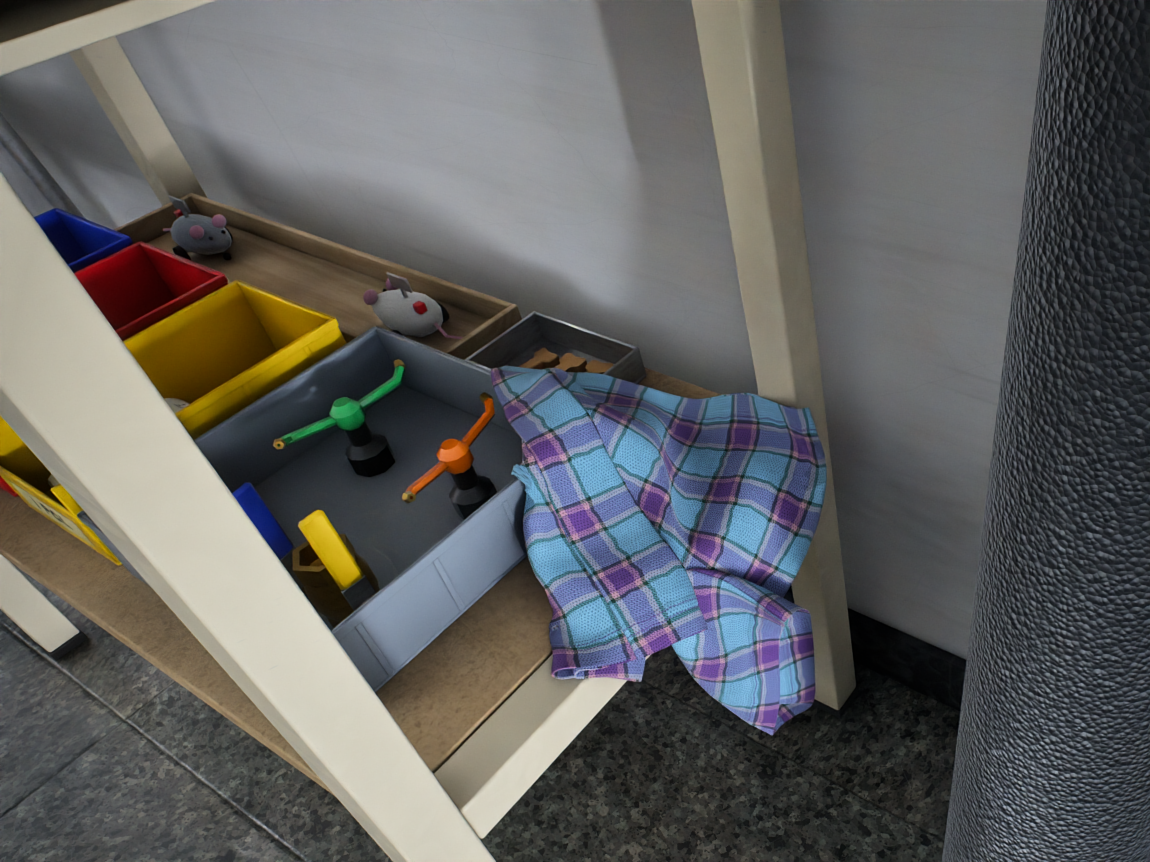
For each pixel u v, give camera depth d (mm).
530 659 601
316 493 722
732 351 821
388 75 832
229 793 962
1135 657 450
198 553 357
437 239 957
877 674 1013
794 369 676
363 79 855
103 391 312
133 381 319
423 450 749
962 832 605
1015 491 443
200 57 978
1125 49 315
